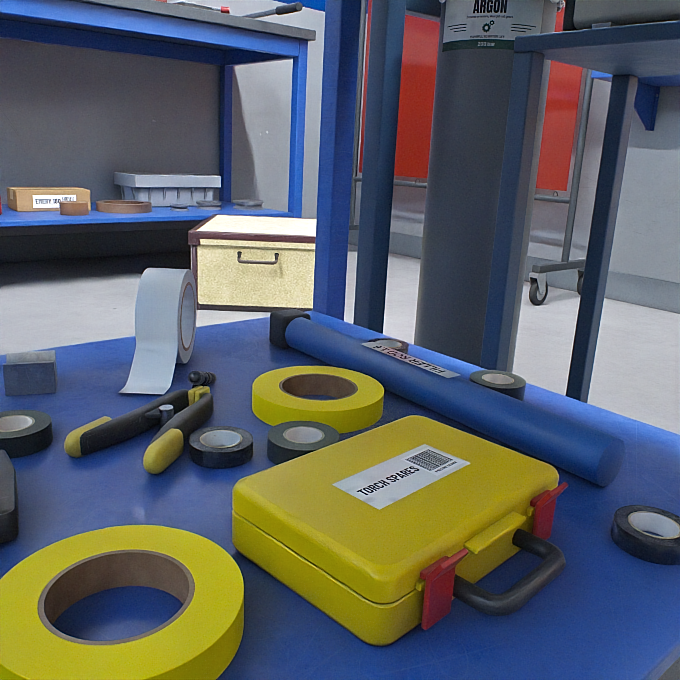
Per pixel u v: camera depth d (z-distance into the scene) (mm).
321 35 3128
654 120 2158
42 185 2496
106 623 374
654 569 450
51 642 324
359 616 365
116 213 2259
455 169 1048
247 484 436
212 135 2895
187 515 488
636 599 418
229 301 1918
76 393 709
